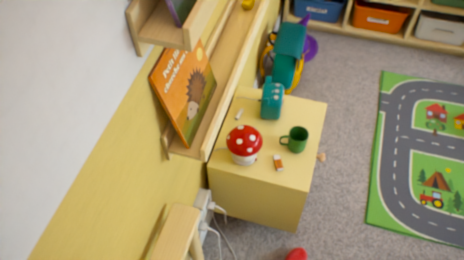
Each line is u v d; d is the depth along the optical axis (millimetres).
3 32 399
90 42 549
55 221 567
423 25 2113
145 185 877
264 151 1348
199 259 1200
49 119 501
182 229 983
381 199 1710
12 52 417
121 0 603
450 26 2069
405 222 1648
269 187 1306
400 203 1698
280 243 1614
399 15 2105
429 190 1730
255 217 1529
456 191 1725
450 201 1698
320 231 1639
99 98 606
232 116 1438
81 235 649
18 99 441
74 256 643
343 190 1745
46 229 550
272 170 1305
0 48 400
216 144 1369
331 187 1755
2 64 407
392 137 1895
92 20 542
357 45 2274
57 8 468
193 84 914
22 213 493
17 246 498
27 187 490
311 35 2331
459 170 1784
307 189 1262
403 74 2137
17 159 462
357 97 2051
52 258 581
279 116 1392
